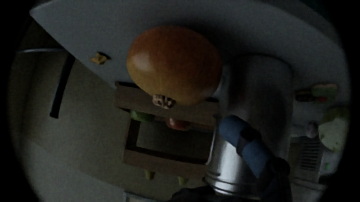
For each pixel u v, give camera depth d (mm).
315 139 486
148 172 500
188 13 119
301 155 557
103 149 659
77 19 136
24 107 703
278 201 51
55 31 159
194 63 110
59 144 658
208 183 146
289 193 53
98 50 214
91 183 616
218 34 138
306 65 135
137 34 163
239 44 145
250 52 153
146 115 382
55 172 618
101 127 682
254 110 135
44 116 694
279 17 91
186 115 339
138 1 111
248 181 118
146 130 679
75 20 138
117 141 668
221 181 134
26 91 714
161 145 664
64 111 701
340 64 99
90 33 167
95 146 661
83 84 733
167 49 106
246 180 119
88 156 649
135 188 617
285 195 52
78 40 186
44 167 620
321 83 156
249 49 148
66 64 343
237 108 147
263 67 142
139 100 348
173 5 112
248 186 117
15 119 602
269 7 87
